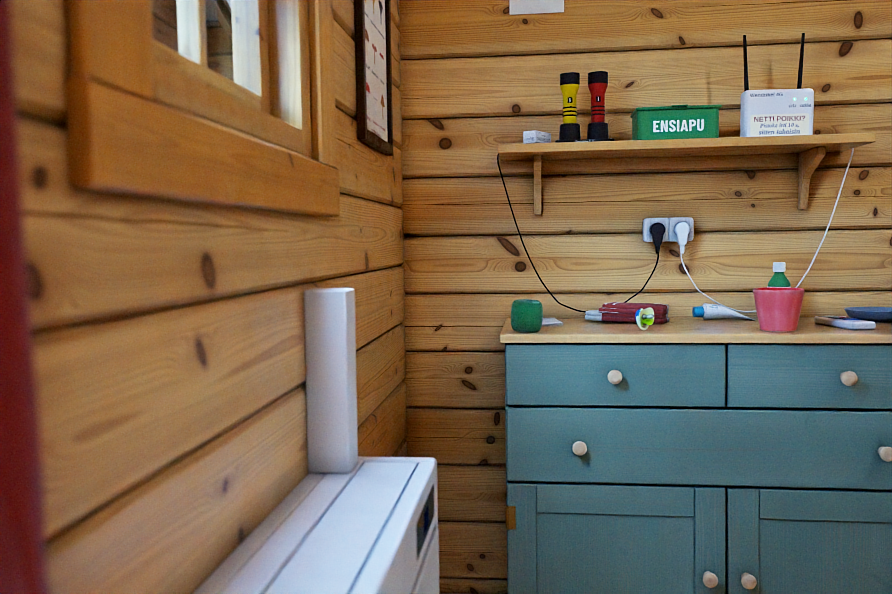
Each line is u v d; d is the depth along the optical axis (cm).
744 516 189.5
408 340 237.6
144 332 80.2
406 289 236.7
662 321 209.2
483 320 234.9
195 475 91.9
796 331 190.5
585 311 226.4
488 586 239.5
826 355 185.4
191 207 91.2
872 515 186.5
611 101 227.4
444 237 235.2
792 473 187.8
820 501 187.5
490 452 237.0
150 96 82.0
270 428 117.5
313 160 134.4
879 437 185.3
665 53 225.1
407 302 236.9
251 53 130.0
